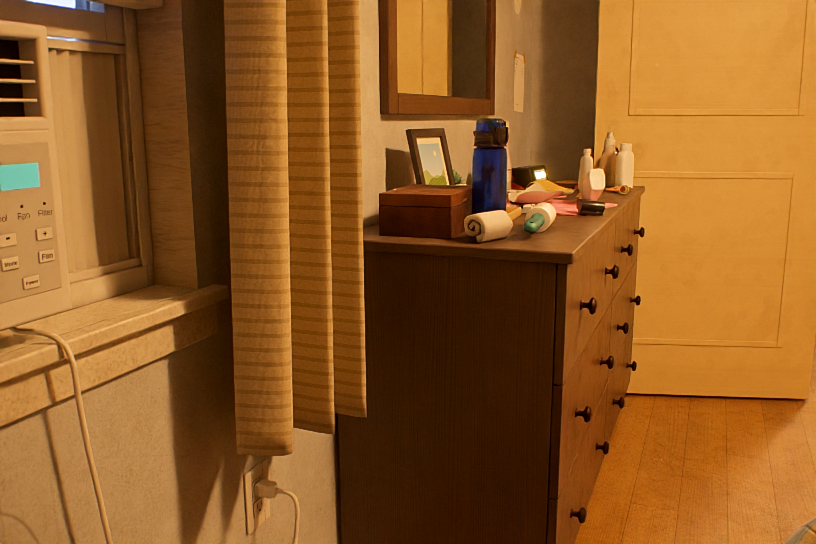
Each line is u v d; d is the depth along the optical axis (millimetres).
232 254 1019
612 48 2609
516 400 1399
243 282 1024
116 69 1067
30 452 852
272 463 1353
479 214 1387
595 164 2696
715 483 2158
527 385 1385
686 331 2774
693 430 2531
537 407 1386
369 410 1528
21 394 822
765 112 2580
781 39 2529
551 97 2967
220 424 1197
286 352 1046
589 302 1468
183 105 1067
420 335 1451
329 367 1126
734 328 2748
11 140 767
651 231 2718
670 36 2575
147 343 1008
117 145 1076
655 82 2613
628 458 2328
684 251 2716
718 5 2534
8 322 779
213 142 1129
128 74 1064
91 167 1042
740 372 2778
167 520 1089
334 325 1199
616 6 2579
